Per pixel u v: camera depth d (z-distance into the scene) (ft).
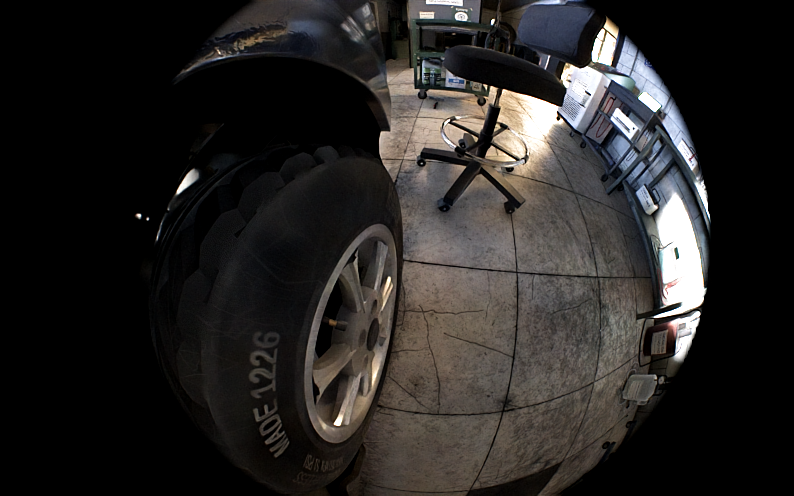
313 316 0.356
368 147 1.186
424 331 1.819
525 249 2.206
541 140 3.532
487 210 2.494
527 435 0.983
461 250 2.232
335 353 0.566
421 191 2.668
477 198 2.594
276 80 0.304
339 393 0.611
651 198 1.345
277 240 0.233
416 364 1.650
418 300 1.977
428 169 2.886
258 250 0.194
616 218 2.437
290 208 0.259
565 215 2.453
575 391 1.159
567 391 1.204
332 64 0.181
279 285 0.234
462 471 0.790
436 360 1.665
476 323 1.831
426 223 2.416
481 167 2.390
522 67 0.710
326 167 0.353
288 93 0.444
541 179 2.824
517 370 1.519
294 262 0.275
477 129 3.543
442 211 2.470
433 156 2.623
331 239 0.418
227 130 0.460
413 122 3.682
